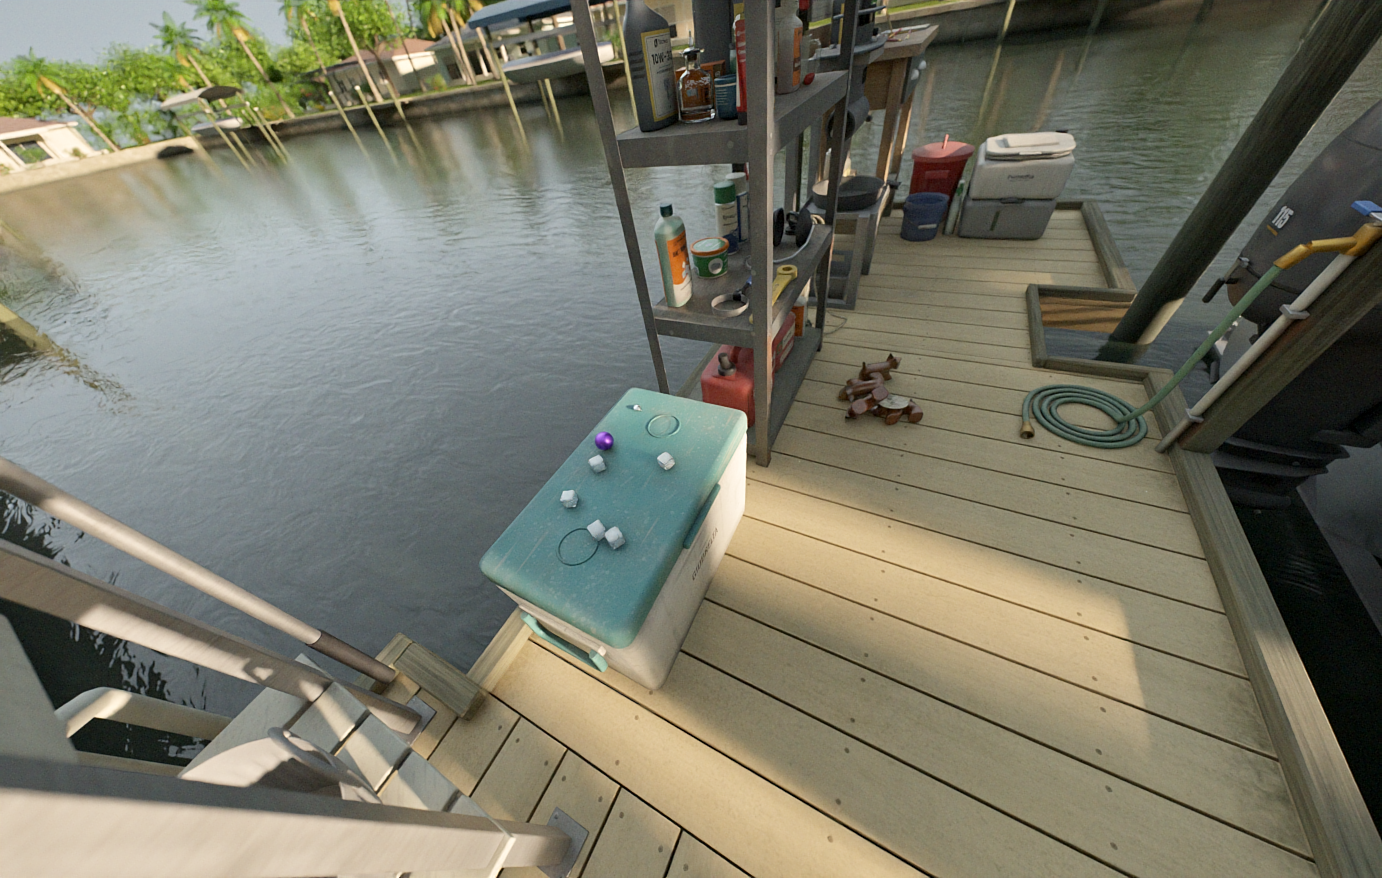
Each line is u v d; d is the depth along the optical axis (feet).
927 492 3.873
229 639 1.985
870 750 2.611
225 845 0.908
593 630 2.190
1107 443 3.915
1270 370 3.034
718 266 3.994
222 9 135.064
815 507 3.928
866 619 3.161
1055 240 6.971
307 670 2.323
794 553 3.627
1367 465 4.913
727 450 2.976
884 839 2.328
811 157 6.244
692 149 2.580
